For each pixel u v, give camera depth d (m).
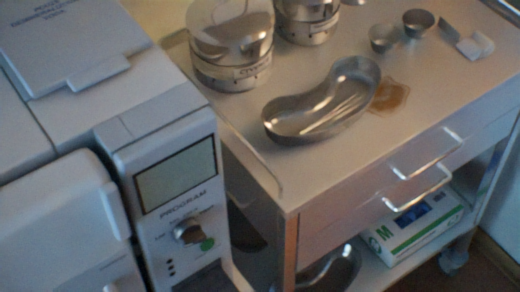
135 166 0.633
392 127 1.152
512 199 1.813
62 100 0.668
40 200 0.601
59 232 0.629
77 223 0.637
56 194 0.606
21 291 0.653
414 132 1.145
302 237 1.140
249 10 1.151
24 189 0.608
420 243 1.634
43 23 0.724
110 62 0.686
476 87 1.211
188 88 0.678
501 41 1.287
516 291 1.918
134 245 0.763
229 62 1.140
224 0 1.124
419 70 1.238
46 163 0.640
